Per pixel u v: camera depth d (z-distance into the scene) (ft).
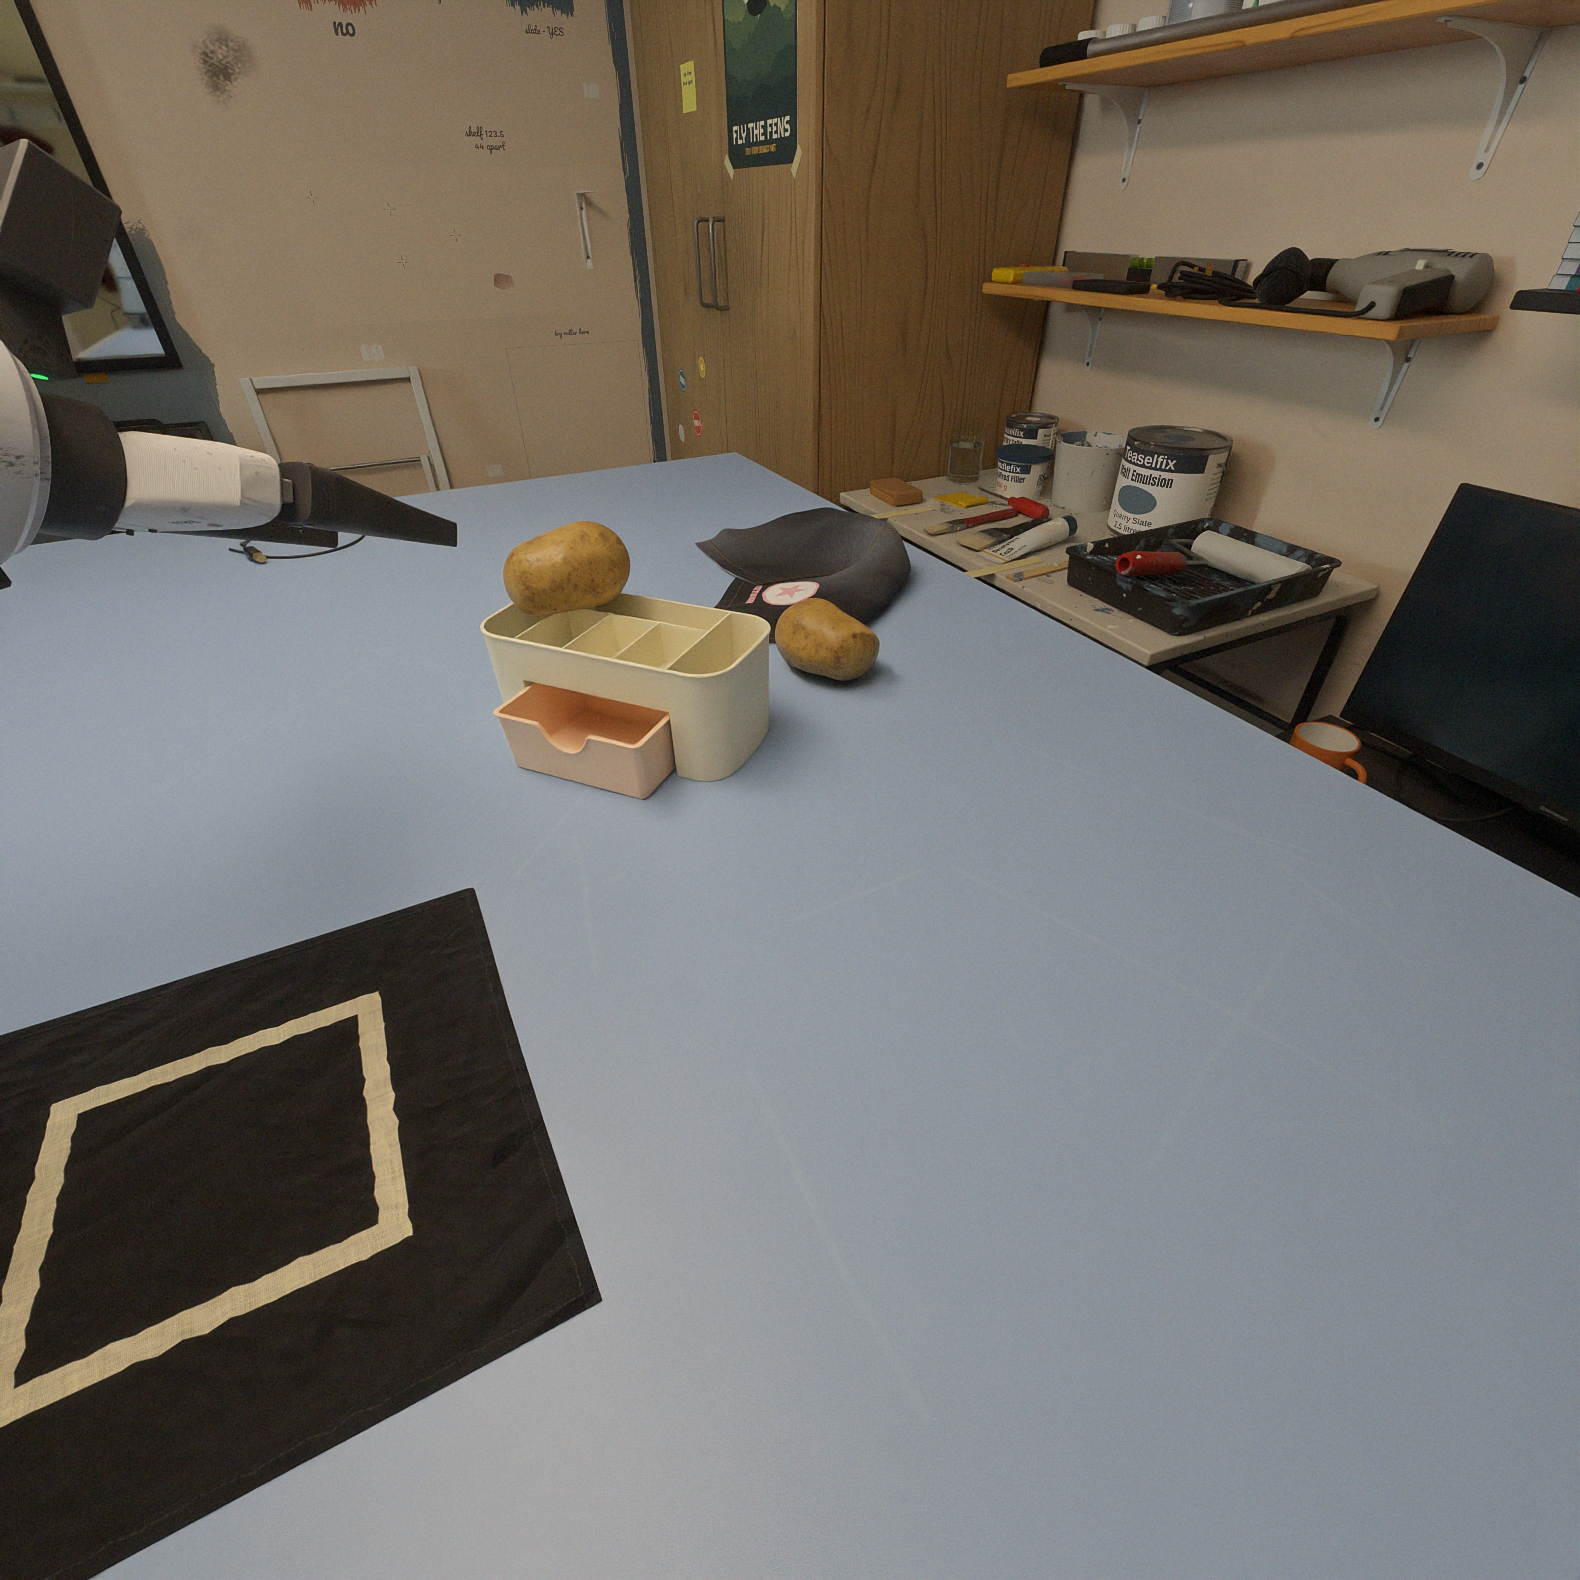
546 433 7.071
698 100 5.228
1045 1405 0.932
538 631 2.003
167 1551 0.834
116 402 5.663
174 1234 1.090
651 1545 0.836
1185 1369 0.961
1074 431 5.061
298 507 1.162
